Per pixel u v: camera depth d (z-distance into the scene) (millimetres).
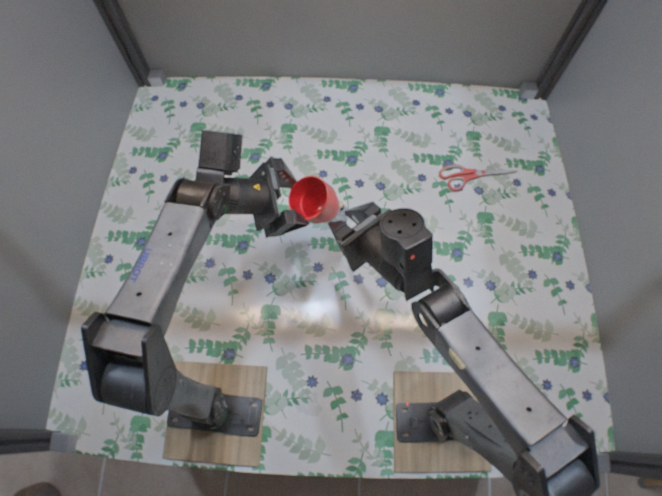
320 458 766
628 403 738
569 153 1006
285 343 855
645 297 716
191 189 531
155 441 774
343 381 825
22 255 716
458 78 1126
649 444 664
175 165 1033
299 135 1069
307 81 1147
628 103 767
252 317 877
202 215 513
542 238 953
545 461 386
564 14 898
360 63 1096
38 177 751
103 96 962
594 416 789
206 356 843
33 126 724
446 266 924
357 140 1063
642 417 693
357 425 790
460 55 1049
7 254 676
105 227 962
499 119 1097
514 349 849
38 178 751
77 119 865
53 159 793
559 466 380
